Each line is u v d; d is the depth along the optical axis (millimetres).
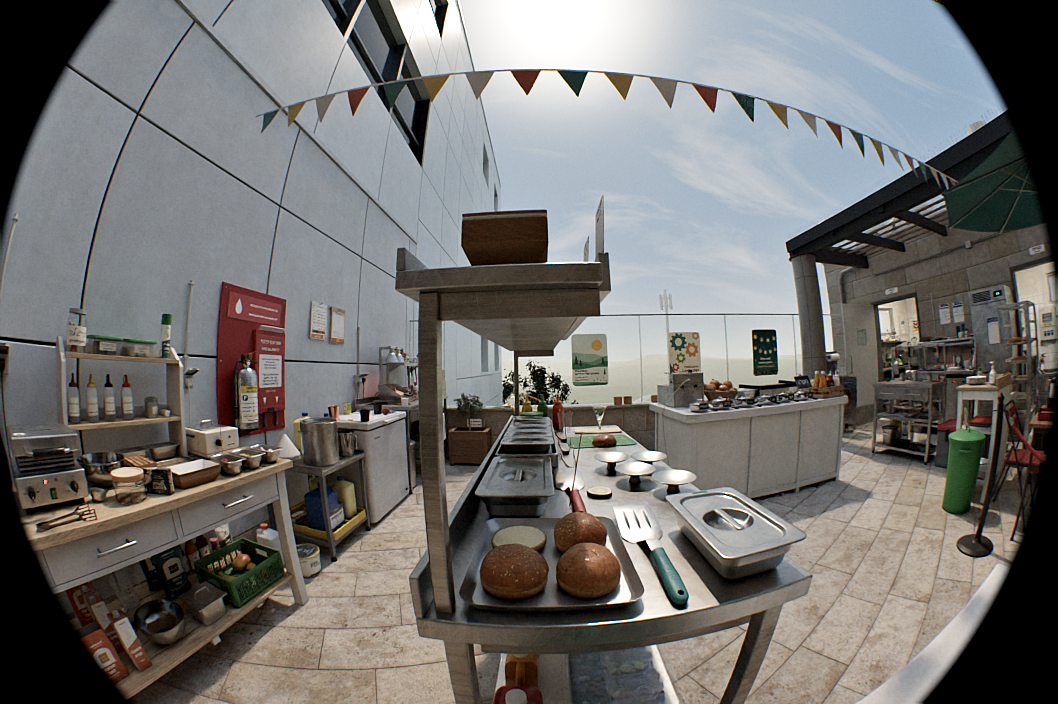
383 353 3839
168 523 605
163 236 1044
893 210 2180
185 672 426
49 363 410
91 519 310
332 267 2759
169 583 665
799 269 3997
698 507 542
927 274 2753
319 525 1723
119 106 535
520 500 674
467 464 4066
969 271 1893
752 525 432
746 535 406
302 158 2154
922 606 485
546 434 1162
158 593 625
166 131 895
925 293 2836
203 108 1091
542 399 1776
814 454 2279
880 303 3883
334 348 2806
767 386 2798
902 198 2003
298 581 1184
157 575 673
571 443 1403
